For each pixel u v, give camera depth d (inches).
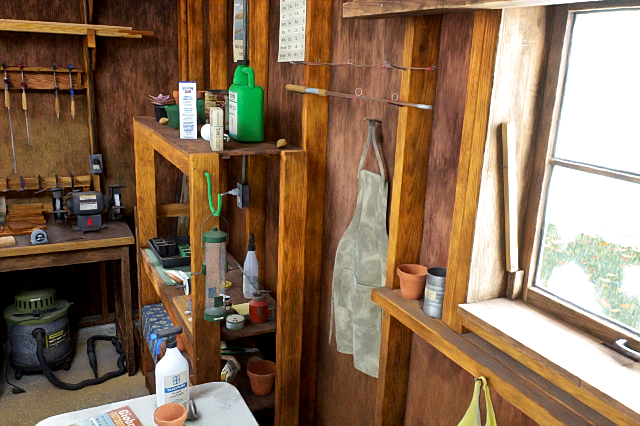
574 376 40.39
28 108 127.12
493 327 47.47
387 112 66.79
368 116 70.70
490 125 47.30
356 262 72.83
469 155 49.58
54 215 120.53
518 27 45.91
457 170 56.39
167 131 88.05
